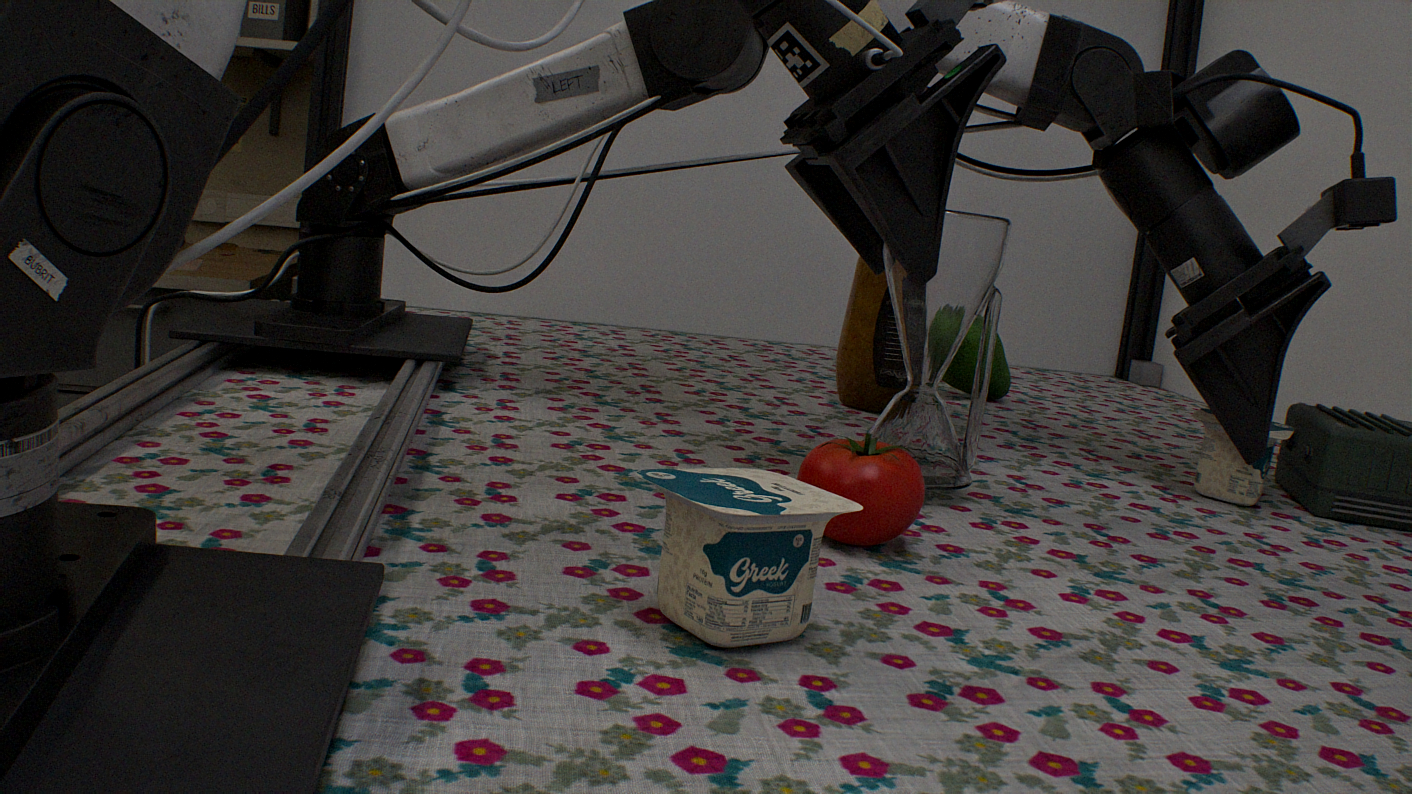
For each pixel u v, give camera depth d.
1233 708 0.371
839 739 0.324
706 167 1.203
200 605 0.295
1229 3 1.169
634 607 0.411
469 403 0.732
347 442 0.595
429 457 0.585
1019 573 0.504
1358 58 0.961
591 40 0.741
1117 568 0.528
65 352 0.216
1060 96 0.680
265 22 2.341
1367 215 0.603
